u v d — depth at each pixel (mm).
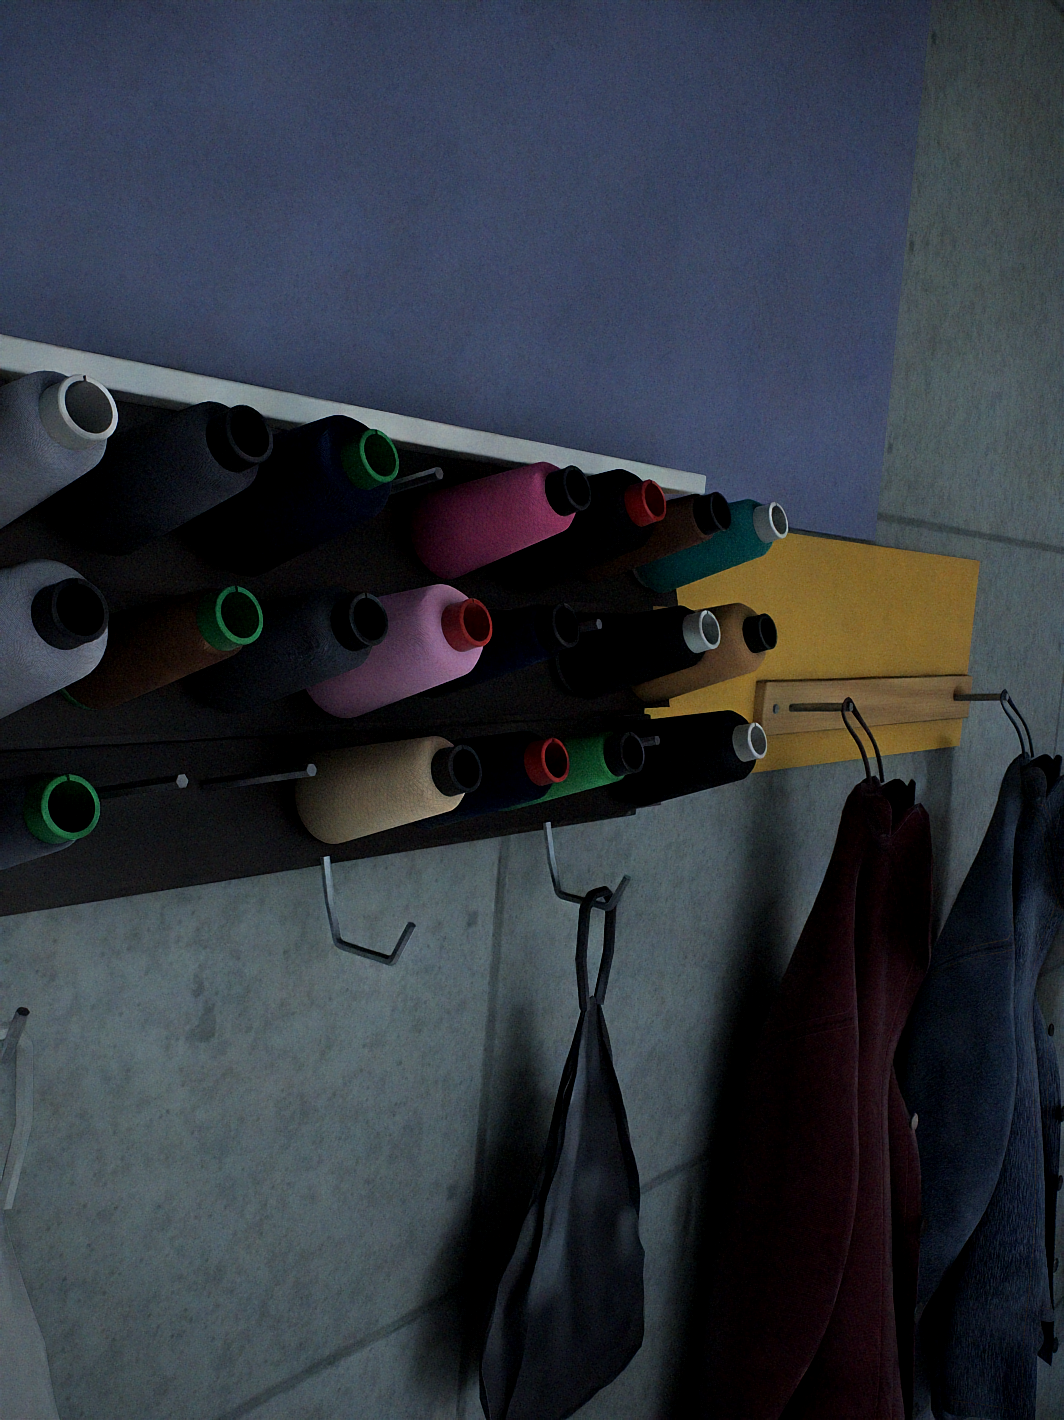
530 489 781
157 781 641
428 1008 955
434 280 862
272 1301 872
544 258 942
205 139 718
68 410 559
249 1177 843
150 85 690
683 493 1061
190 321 724
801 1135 1204
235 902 807
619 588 1018
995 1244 1531
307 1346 902
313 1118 880
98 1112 750
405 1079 945
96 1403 774
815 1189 1194
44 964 712
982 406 1599
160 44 691
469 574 886
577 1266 979
